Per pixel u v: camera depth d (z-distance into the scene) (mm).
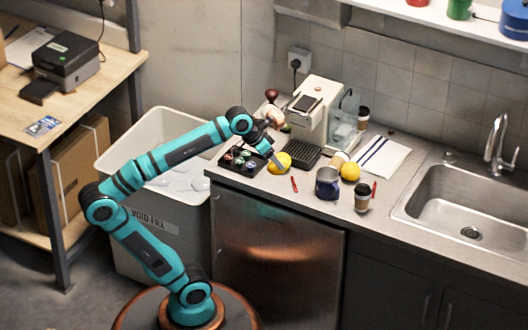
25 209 4718
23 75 4376
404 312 3873
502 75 3707
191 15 4294
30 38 4595
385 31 3859
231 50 4300
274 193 3784
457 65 3777
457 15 3479
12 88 4300
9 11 4763
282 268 4010
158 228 4331
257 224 3928
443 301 3734
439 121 3970
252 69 4305
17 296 4588
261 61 4254
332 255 3822
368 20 3867
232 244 4075
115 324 3893
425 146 4015
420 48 3813
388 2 3589
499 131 3859
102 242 4866
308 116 3749
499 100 3777
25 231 4659
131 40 4471
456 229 3892
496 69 3704
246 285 4187
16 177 4569
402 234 3621
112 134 5013
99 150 4741
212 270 4307
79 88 4307
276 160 3429
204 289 3731
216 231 4076
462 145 3983
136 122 4728
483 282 3579
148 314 3929
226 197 3924
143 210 4305
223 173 3870
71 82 4257
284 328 4232
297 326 4181
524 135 3814
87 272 4710
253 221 3929
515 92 3722
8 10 4763
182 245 4321
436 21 3494
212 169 3887
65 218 4660
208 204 4203
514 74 3680
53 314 4507
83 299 4579
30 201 4734
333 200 3758
